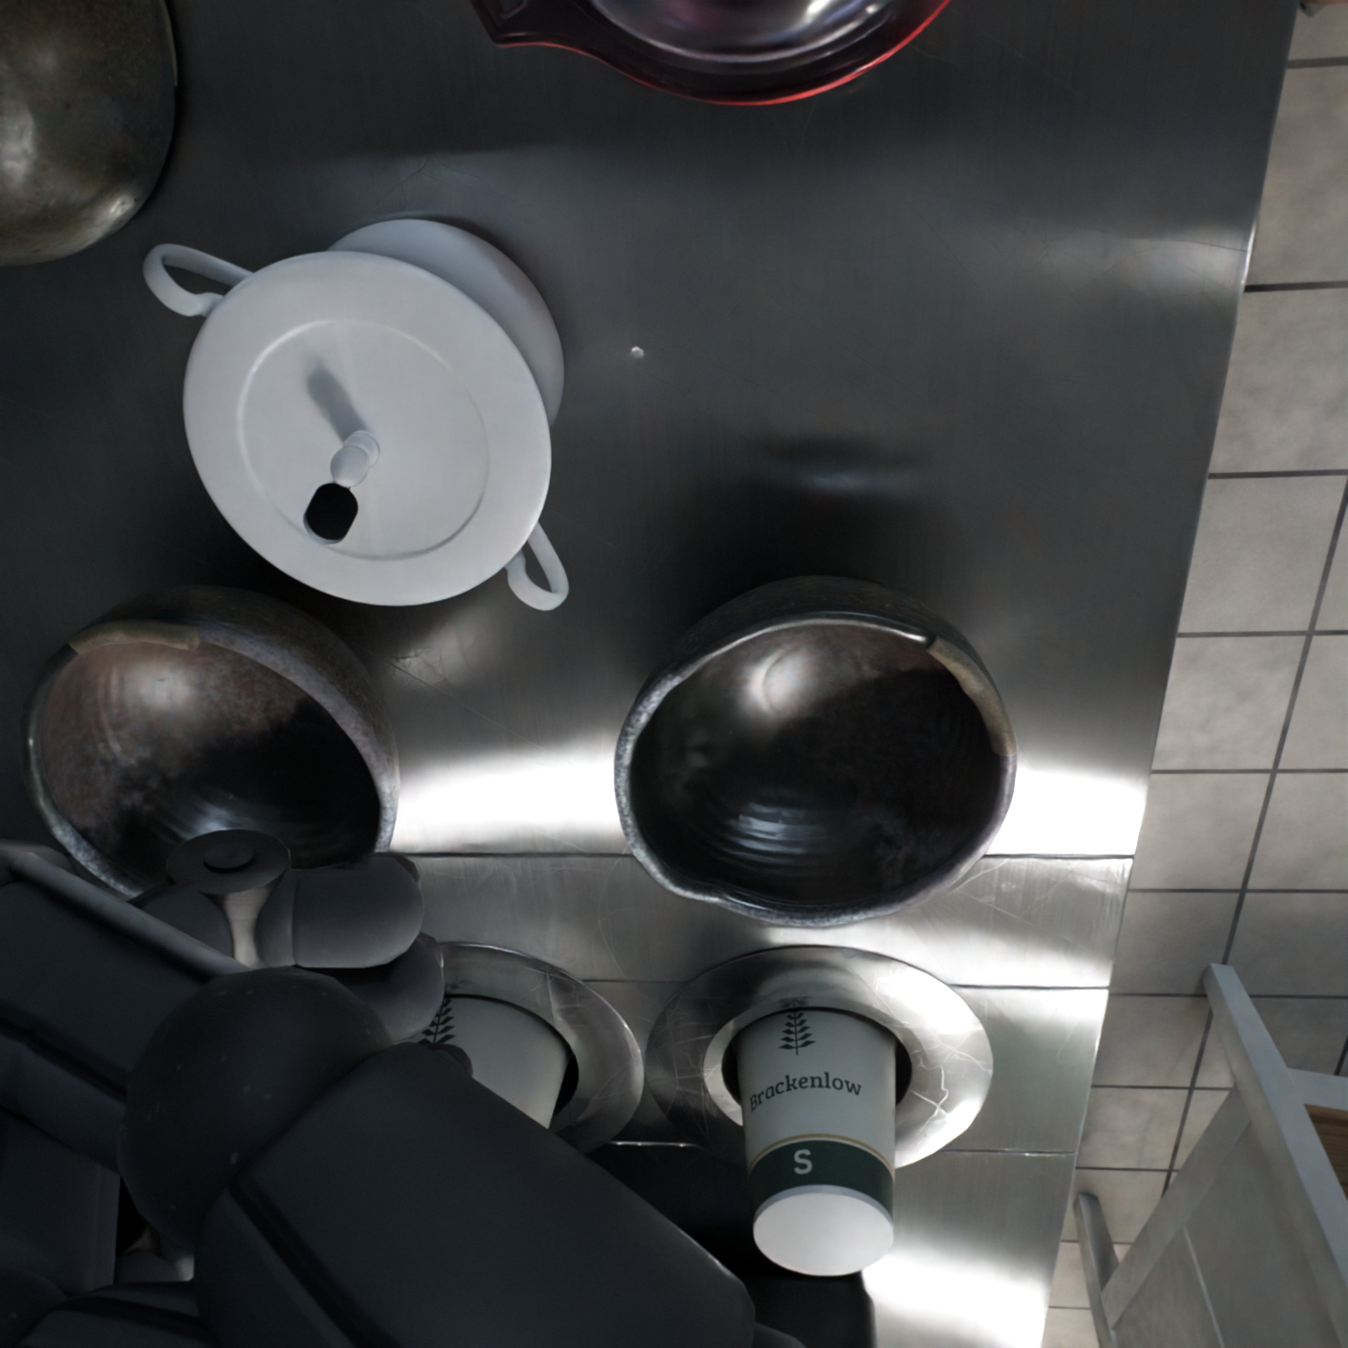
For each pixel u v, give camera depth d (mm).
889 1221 473
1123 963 1726
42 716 389
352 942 120
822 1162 475
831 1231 477
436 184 354
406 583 341
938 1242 612
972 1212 596
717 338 372
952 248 352
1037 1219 595
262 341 305
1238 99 325
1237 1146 1557
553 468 400
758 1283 627
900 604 354
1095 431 378
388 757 394
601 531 411
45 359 393
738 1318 71
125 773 433
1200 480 384
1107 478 386
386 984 129
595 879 497
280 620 381
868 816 424
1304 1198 1391
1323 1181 1405
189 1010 78
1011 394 374
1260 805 1558
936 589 412
